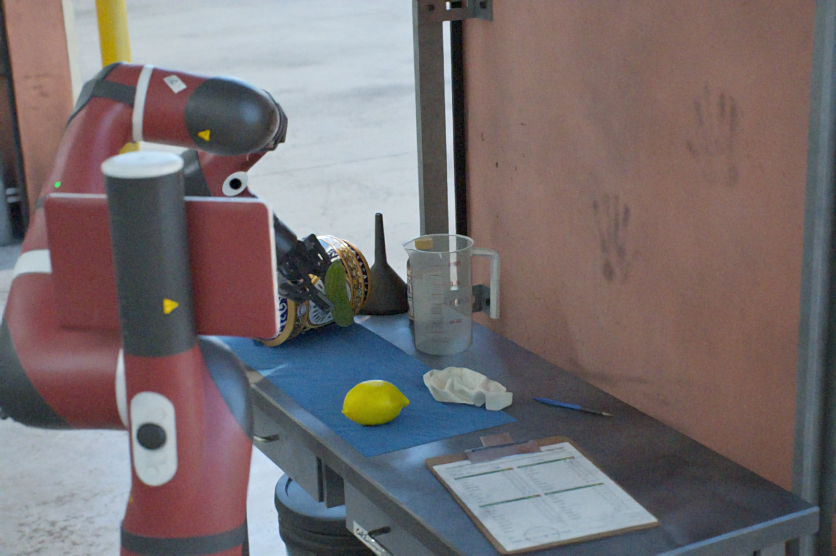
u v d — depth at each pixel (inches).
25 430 179.83
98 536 153.20
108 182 61.97
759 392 92.74
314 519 107.36
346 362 103.88
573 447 88.87
